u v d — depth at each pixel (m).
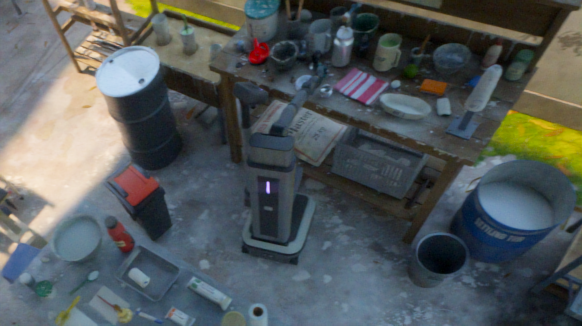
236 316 1.771
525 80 1.850
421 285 2.439
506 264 2.404
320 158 2.649
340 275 2.616
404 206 2.439
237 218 2.939
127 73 2.676
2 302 3.168
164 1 3.935
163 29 2.851
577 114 2.505
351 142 2.655
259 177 1.981
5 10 4.586
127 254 2.109
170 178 3.206
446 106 1.880
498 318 2.307
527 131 2.658
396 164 2.253
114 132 3.522
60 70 3.986
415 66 1.941
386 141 2.572
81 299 2.079
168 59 2.907
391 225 2.653
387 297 2.499
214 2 3.572
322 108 2.073
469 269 2.443
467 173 2.654
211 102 2.827
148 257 2.071
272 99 2.957
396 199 2.467
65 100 3.815
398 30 2.102
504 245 2.213
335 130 2.677
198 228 2.987
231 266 2.818
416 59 1.952
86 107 3.707
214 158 3.174
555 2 1.519
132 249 2.113
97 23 3.394
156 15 2.852
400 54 1.933
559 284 2.146
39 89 3.961
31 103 3.915
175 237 3.006
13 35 4.379
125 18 3.138
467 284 2.416
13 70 4.163
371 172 2.420
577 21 2.161
